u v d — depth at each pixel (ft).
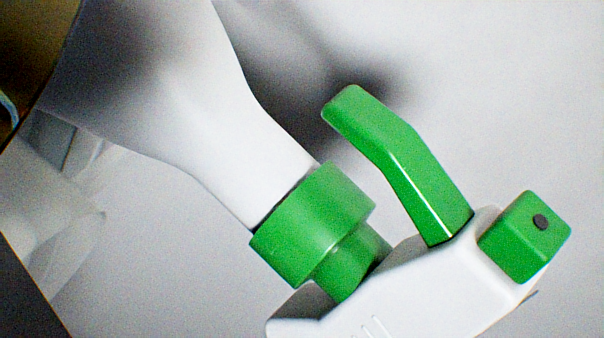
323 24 1.572
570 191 1.469
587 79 1.350
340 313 1.137
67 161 2.187
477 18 1.400
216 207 1.999
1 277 0.386
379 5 1.488
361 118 1.045
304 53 1.630
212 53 1.124
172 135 1.123
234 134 1.123
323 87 1.647
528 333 1.679
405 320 1.094
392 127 1.050
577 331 1.612
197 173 1.143
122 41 1.093
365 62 1.565
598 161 1.411
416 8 1.452
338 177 1.133
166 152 1.140
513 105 1.445
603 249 1.491
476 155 1.536
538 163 1.475
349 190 1.129
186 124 1.118
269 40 1.660
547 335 1.656
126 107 1.119
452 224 1.045
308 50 1.621
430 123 1.555
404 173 1.036
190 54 1.108
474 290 1.031
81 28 1.102
